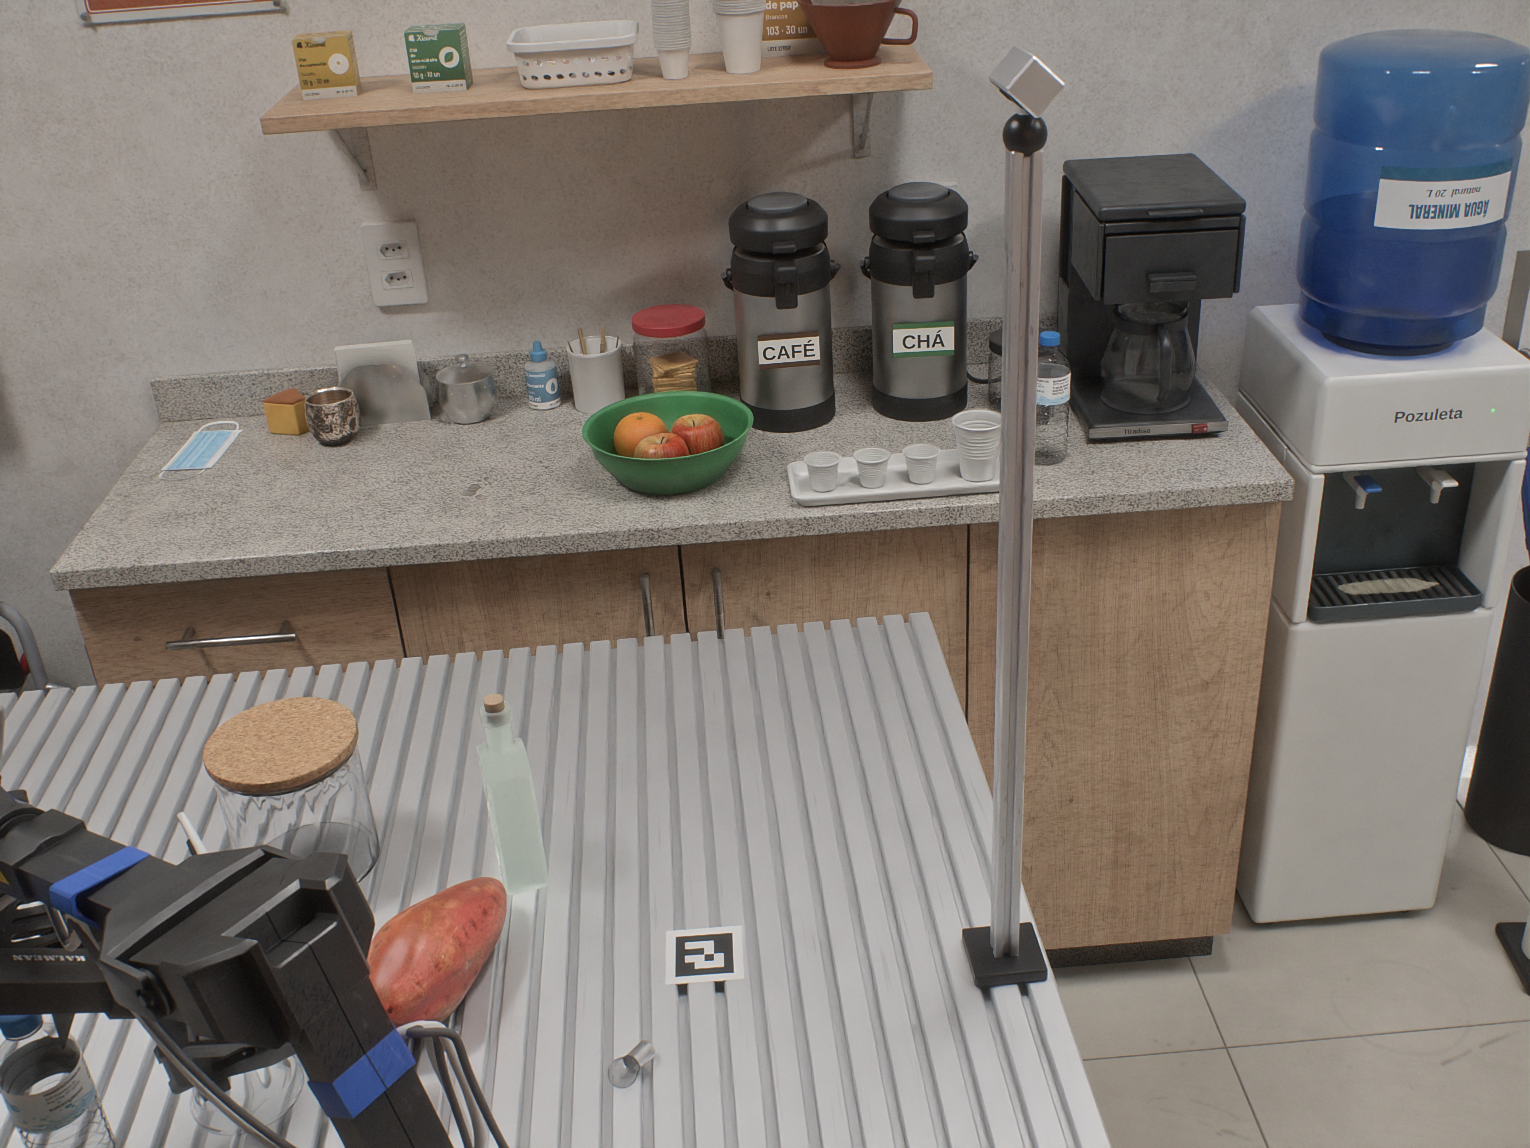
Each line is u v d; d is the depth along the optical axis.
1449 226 1.971
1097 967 2.470
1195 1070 2.270
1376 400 2.058
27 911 0.987
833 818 1.465
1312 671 2.265
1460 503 2.254
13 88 2.118
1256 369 2.292
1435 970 2.420
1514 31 2.194
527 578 2.004
